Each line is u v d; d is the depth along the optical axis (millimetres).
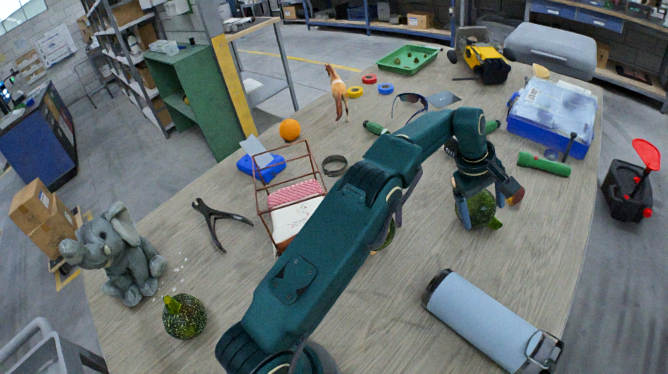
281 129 921
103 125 3595
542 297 445
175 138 2801
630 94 2219
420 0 3990
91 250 432
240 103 2168
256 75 2821
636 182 1273
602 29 2432
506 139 798
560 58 1080
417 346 438
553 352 298
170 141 2774
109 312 546
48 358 448
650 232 1152
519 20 2974
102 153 2915
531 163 678
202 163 2369
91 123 3808
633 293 961
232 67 2002
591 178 623
